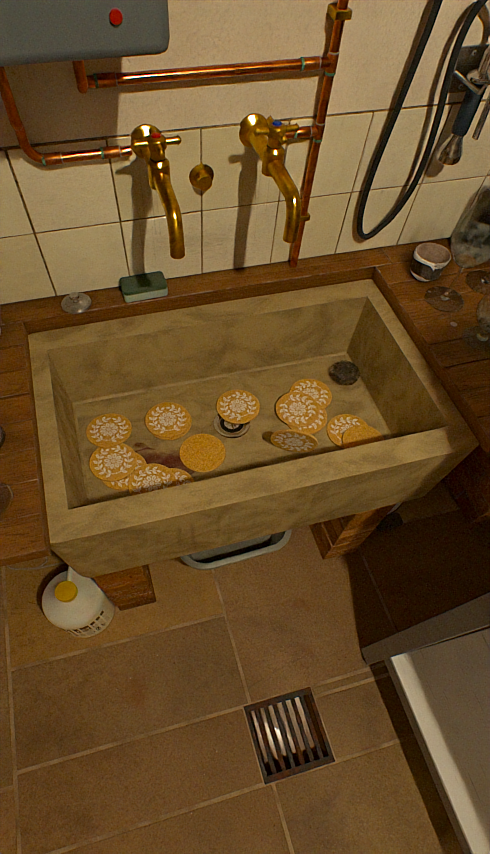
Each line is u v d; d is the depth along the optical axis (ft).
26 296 3.239
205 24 2.219
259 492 2.700
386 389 3.595
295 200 2.358
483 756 3.735
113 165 2.646
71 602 4.253
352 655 4.808
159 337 3.378
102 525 2.572
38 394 3.008
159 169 2.353
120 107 2.424
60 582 4.389
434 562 5.333
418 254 3.326
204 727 4.447
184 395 3.803
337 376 3.828
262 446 3.580
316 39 2.385
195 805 4.146
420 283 3.484
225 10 2.193
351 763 4.331
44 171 2.581
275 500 2.807
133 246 3.121
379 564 5.305
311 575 5.221
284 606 5.042
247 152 2.775
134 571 3.868
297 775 4.280
